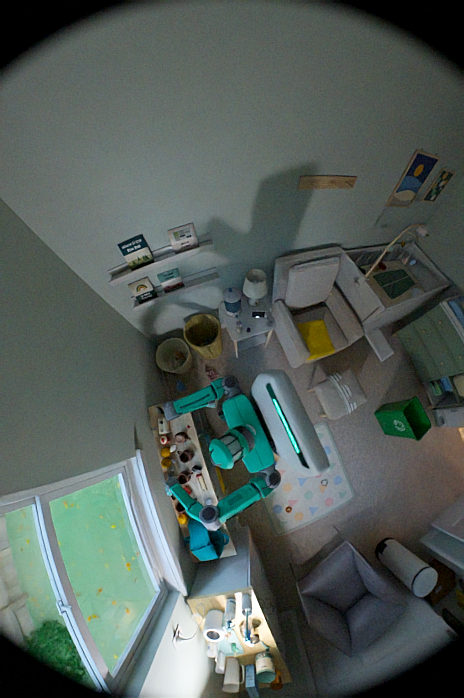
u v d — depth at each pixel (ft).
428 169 2.419
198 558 2.831
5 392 1.246
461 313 3.633
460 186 2.699
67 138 1.157
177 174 2.186
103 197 2.056
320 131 1.885
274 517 4.872
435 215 3.936
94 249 2.766
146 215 2.637
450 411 4.563
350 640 1.617
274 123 1.744
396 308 4.676
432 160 2.181
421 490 4.452
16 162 1.039
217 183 2.517
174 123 1.507
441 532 3.370
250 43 0.776
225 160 2.179
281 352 7.010
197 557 2.815
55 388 1.986
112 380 3.491
